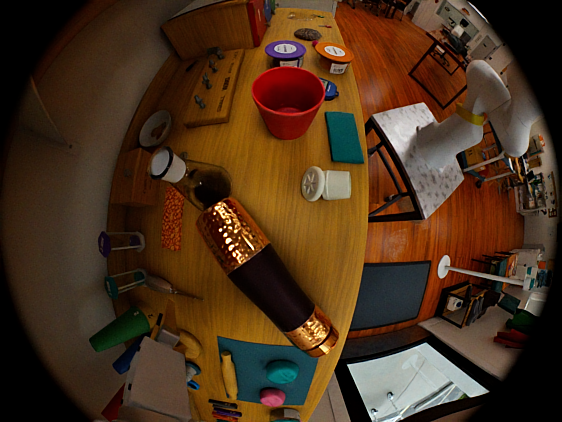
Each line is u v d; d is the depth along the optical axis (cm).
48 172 7.1
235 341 24.7
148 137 29.5
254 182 27.4
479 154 70.6
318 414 31.3
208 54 31.6
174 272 26.7
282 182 27.2
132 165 21.1
